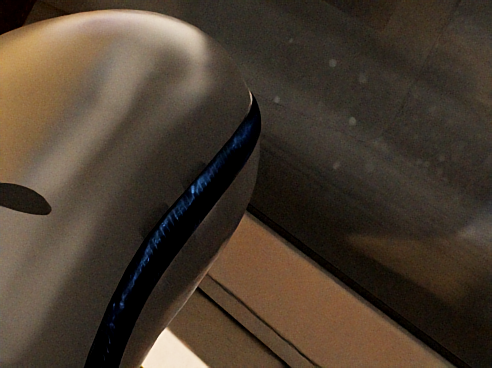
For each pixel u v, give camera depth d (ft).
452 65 5.224
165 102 0.430
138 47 0.458
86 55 0.440
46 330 0.274
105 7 4.545
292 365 1.427
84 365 0.284
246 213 1.561
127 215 0.363
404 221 3.252
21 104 0.395
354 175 3.749
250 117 0.501
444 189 4.976
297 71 5.324
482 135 5.026
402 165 5.137
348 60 5.492
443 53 5.274
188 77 0.458
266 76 5.223
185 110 0.437
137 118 0.408
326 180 3.245
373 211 3.115
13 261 0.292
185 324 1.402
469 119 5.093
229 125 0.468
